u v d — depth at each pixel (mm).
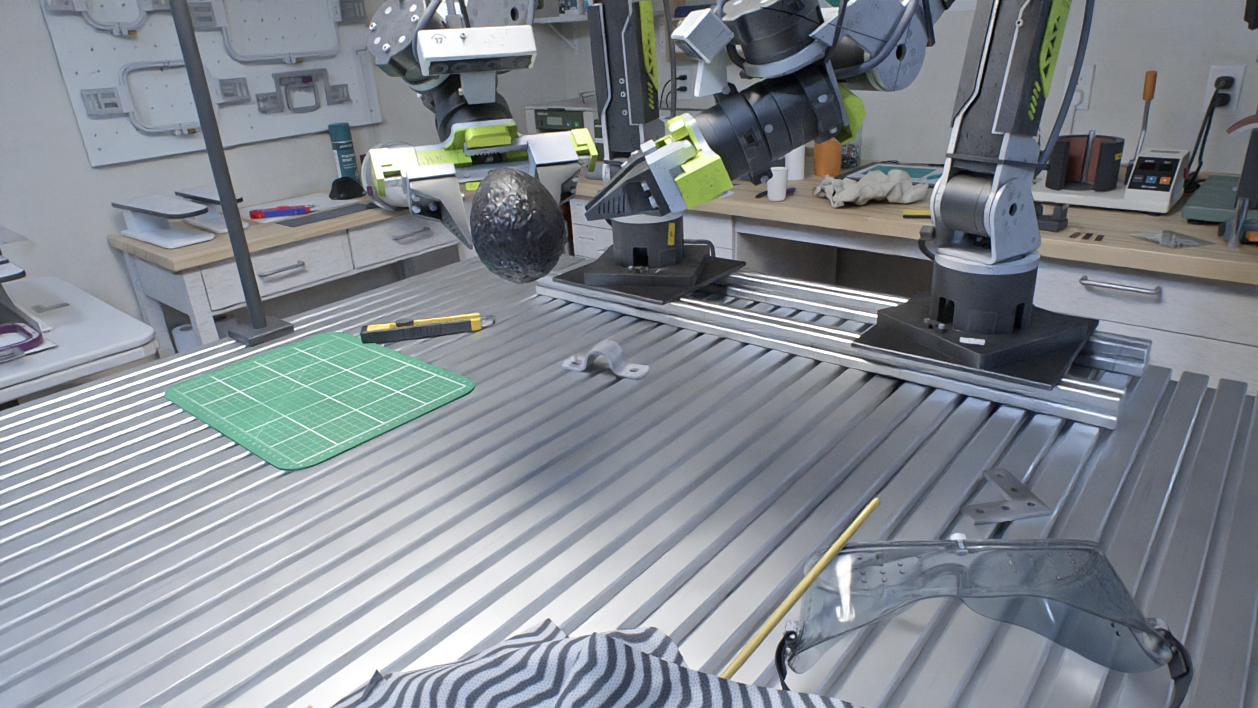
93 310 1696
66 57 1942
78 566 583
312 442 736
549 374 853
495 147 654
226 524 632
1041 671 456
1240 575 503
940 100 2289
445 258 2973
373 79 2568
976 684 451
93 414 825
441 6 678
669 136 671
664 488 635
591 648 398
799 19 522
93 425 801
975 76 707
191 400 838
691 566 547
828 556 426
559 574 544
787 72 550
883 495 608
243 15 2229
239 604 533
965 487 612
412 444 726
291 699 461
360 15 2452
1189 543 535
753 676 451
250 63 2271
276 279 2039
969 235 794
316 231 2070
